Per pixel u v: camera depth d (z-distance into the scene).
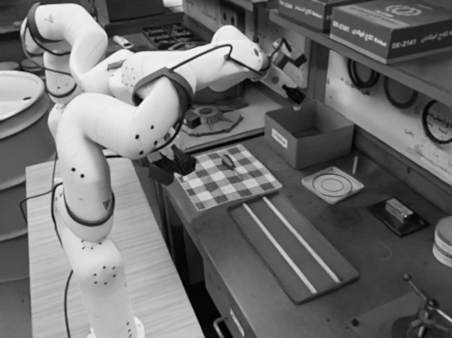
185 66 0.774
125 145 0.717
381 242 1.095
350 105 1.394
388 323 0.891
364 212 1.192
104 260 0.855
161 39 2.442
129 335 1.004
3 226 2.032
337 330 0.894
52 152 2.113
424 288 0.972
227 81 1.002
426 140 1.144
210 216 1.205
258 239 1.118
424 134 1.145
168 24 2.656
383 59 0.899
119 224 1.398
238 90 1.778
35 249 1.320
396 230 1.117
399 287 0.977
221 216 1.203
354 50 0.988
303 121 1.555
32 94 2.039
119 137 0.715
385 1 1.037
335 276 0.997
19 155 1.926
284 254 1.060
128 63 0.797
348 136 1.385
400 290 0.970
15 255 2.136
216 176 1.358
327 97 1.497
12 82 2.171
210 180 1.343
